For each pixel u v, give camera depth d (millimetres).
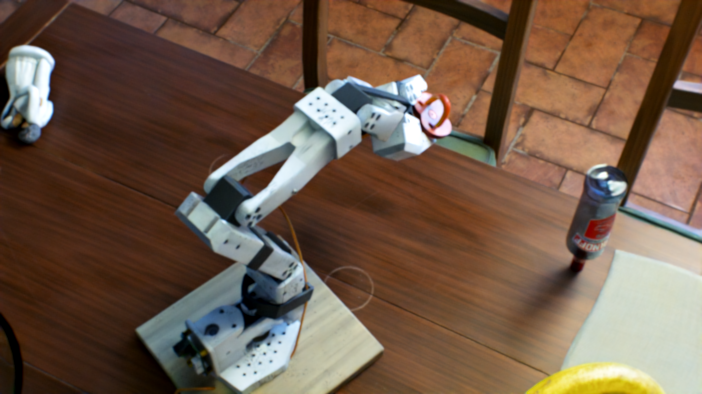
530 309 965
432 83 2217
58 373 925
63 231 1027
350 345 925
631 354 932
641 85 2208
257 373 891
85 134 1112
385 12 2369
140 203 1050
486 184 1065
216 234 714
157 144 1103
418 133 857
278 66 2254
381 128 796
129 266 999
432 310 964
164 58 1189
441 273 992
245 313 871
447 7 1410
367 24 2343
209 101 1144
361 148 1098
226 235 716
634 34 2313
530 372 922
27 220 1037
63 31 1218
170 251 1011
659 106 1293
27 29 1220
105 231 1027
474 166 1081
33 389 916
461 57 2270
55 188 1063
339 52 2282
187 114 1131
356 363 914
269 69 2248
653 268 992
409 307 967
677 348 937
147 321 959
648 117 1312
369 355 919
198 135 1111
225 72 1174
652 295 973
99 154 1093
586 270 994
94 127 1119
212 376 906
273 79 2228
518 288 980
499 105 1448
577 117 2149
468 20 1405
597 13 2359
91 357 935
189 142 1104
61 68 1178
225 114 1131
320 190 1060
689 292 975
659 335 946
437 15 2361
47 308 969
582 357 929
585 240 924
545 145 2099
